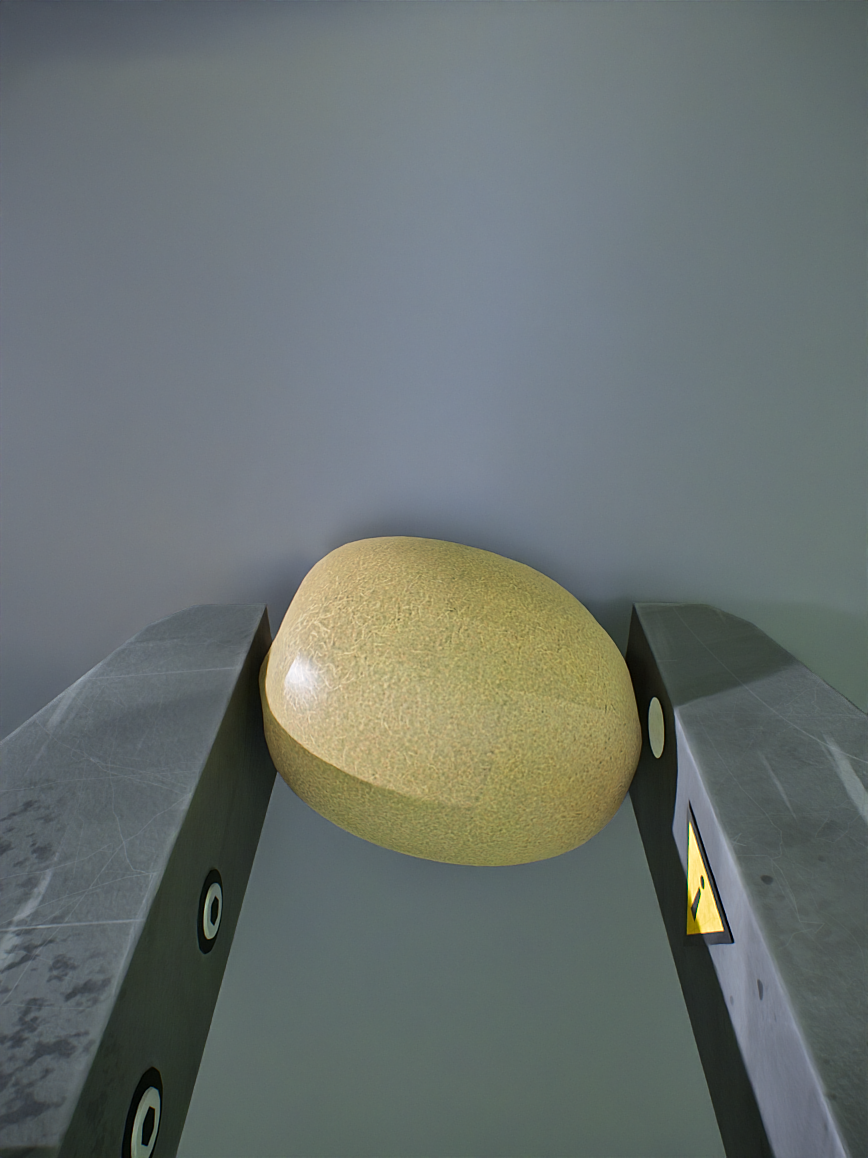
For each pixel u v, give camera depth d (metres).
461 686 0.084
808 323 0.122
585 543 0.127
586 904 0.137
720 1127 0.073
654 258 0.121
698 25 0.116
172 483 0.126
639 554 0.128
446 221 0.120
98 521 0.127
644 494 0.126
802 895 0.067
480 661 0.085
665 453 0.125
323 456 0.125
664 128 0.118
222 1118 0.143
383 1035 0.141
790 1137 0.058
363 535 0.127
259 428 0.125
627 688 0.095
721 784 0.078
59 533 0.127
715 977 0.075
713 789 0.078
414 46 0.116
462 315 0.122
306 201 0.120
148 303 0.122
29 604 0.129
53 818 0.075
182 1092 0.074
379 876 0.136
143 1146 0.063
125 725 0.086
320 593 0.091
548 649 0.089
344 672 0.084
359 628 0.086
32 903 0.066
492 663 0.086
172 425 0.125
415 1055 0.141
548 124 0.118
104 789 0.078
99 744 0.084
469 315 0.122
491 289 0.122
